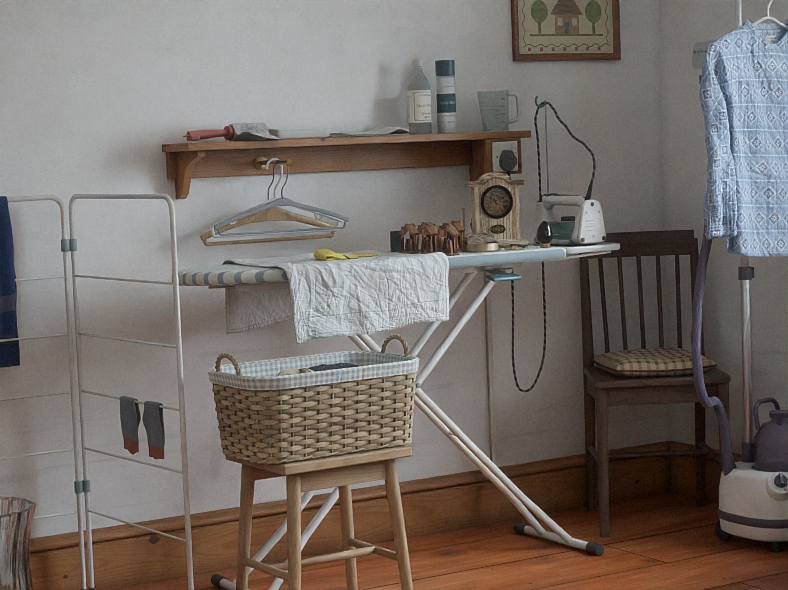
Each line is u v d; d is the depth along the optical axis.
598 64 5.592
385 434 4.255
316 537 5.136
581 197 4.987
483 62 5.370
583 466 5.627
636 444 5.752
